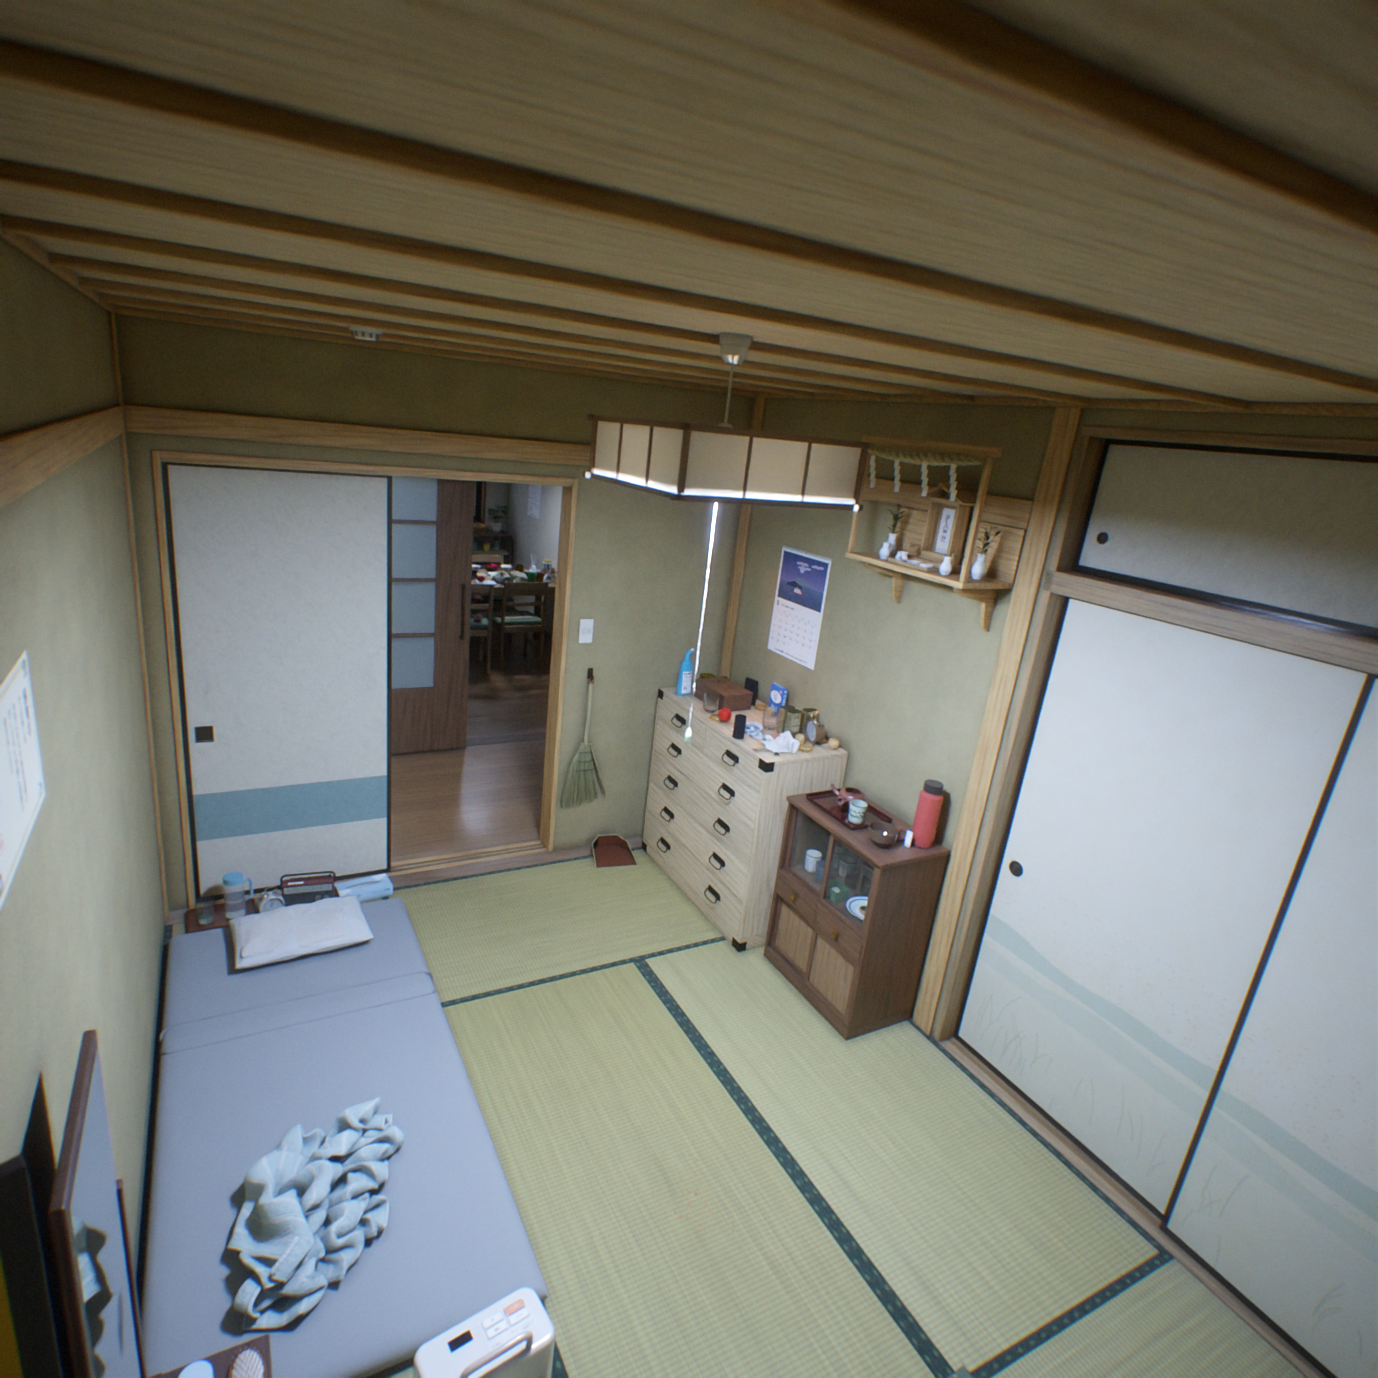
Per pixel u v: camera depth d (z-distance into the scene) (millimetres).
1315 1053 2090
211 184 924
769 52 469
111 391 2647
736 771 3530
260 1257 2015
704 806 3787
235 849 3558
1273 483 2134
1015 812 2893
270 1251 2003
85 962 1639
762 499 1711
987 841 2908
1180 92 466
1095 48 427
